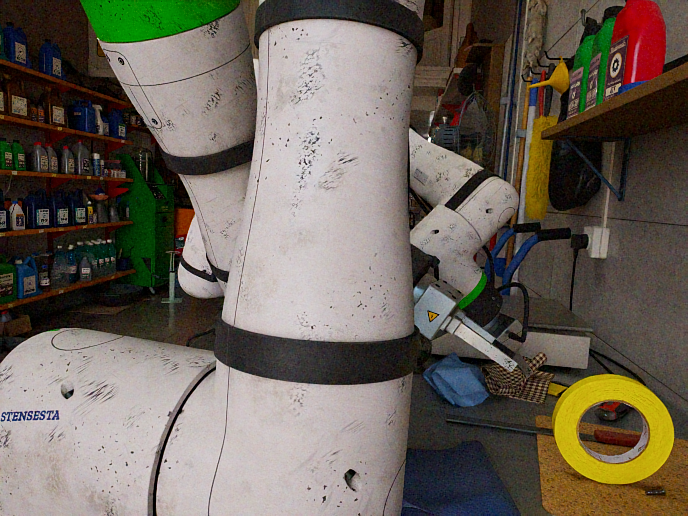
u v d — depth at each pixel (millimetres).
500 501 544
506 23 2718
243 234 294
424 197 919
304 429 266
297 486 268
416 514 526
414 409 812
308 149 273
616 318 1144
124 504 296
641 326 1026
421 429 743
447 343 1058
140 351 355
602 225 1238
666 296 939
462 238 819
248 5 4613
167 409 306
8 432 329
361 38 271
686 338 866
